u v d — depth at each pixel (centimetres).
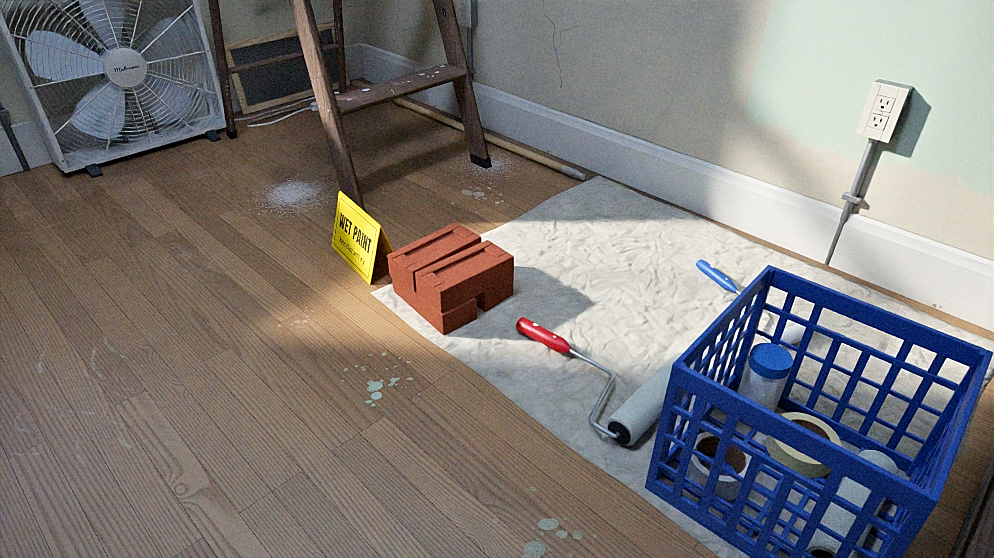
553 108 201.6
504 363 127.5
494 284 138.6
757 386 108.7
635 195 185.7
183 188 187.9
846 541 80.7
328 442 111.2
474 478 105.3
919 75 128.1
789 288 106.1
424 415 116.4
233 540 96.0
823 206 152.2
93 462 107.5
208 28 219.6
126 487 103.5
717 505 100.3
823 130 145.7
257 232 168.0
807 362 128.4
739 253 160.8
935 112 128.7
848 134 142.2
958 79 123.8
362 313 140.5
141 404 118.2
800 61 143.0
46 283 149.0
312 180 192.6
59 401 118.7
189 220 172.9
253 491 103.0
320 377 124.3
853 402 119.5
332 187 189.0
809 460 103.1
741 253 160.8
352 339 133.4
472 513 100.0
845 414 117.1
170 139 208.8
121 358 128.3
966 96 124.0
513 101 211.7
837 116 142.3
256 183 190.8
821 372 109.4
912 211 139.5
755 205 164.2
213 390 121.2
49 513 99.6
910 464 105.2
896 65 130.2
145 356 128.8
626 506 101.1
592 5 175.7
